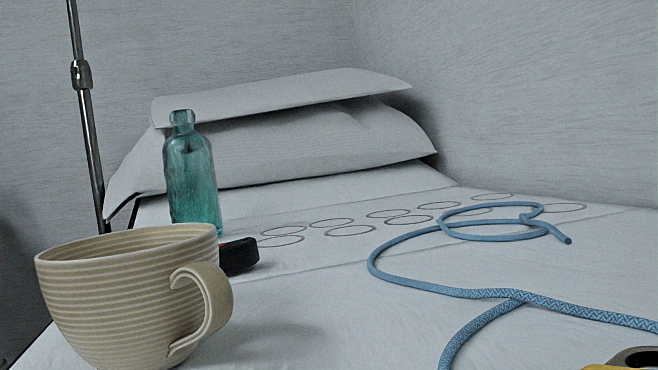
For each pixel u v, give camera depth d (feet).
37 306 4.090
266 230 2.138
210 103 3.147
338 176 3.155
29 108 4.005
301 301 1.119
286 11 4.453
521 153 2.418
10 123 3.976
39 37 3.995
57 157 4.073
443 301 1.004
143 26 4.180
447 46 2.977
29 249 4.056
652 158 1.685
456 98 2.962
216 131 2.924
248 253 1.428
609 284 0.971
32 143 4.023
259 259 1.487
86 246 0.935
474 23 2.656
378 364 0.762
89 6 4.072
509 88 2.438
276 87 3.626
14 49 3.955
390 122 3.135
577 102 2.001
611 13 1.766
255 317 1.048
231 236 2.108
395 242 1.564
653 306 0.835
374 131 3.089
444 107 3.125
